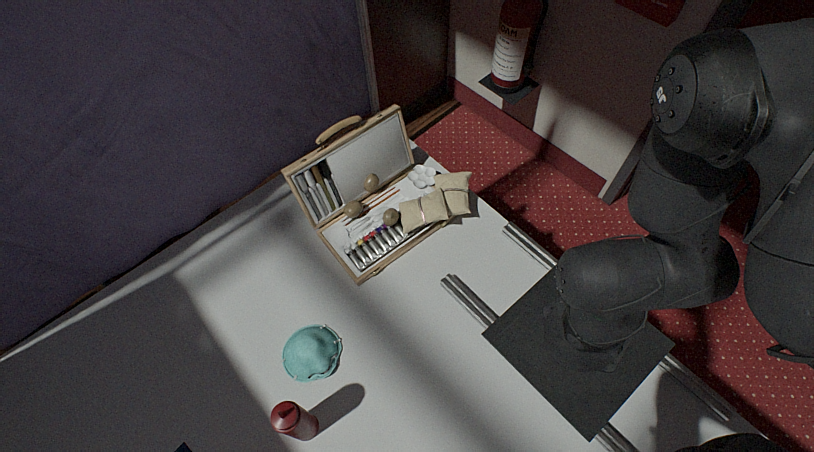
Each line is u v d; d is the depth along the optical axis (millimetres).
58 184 865
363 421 922
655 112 412
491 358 975
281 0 921
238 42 924
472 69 2314
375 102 1297
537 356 937
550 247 2071
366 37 1108
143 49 806
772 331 363
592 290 615
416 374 964
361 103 1306
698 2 1345
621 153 1924
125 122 873
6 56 686
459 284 1032
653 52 1543
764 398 1710
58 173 852
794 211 330
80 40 735
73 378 992
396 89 2271
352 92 1255
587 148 2054
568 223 2130
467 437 899
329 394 951
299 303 1058
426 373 965
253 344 1013
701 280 594
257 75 1006
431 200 1090
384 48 2017
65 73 748
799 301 336
